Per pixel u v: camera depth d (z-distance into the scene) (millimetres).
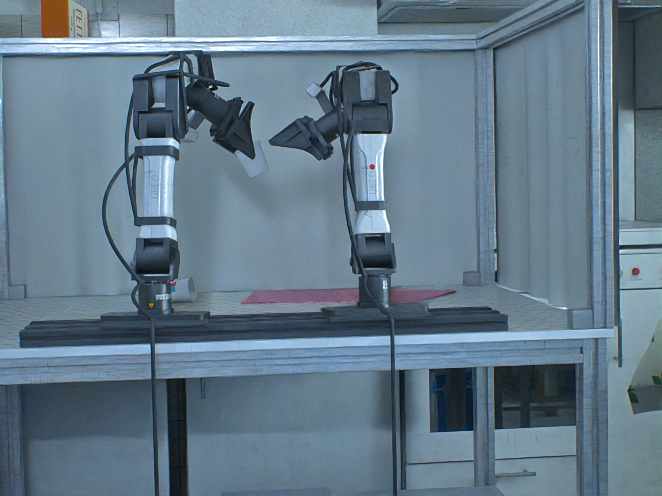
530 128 2923
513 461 3489
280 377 3374
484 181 3258
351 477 3416
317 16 3582
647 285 3508
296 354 2266
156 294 2286
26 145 3165
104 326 2212
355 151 2382
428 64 3272
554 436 3489
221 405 3356
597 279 2308
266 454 3380
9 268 3162
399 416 3425
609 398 3511
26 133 3164
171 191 2354
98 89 3177
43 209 3186
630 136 4069
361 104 2371
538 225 2903
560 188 2707
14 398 3132
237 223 3244
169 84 2336
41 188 3182
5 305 2994
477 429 3266
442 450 3447
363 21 3601
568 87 2603
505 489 3491
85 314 2752
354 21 3598
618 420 3518
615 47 2306
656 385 2699
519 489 3496
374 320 2280
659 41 3847
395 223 3294
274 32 3568
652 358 2653
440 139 3291
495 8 3639
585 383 2328
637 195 4081
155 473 2179
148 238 2318
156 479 2180
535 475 3457
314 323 2268
